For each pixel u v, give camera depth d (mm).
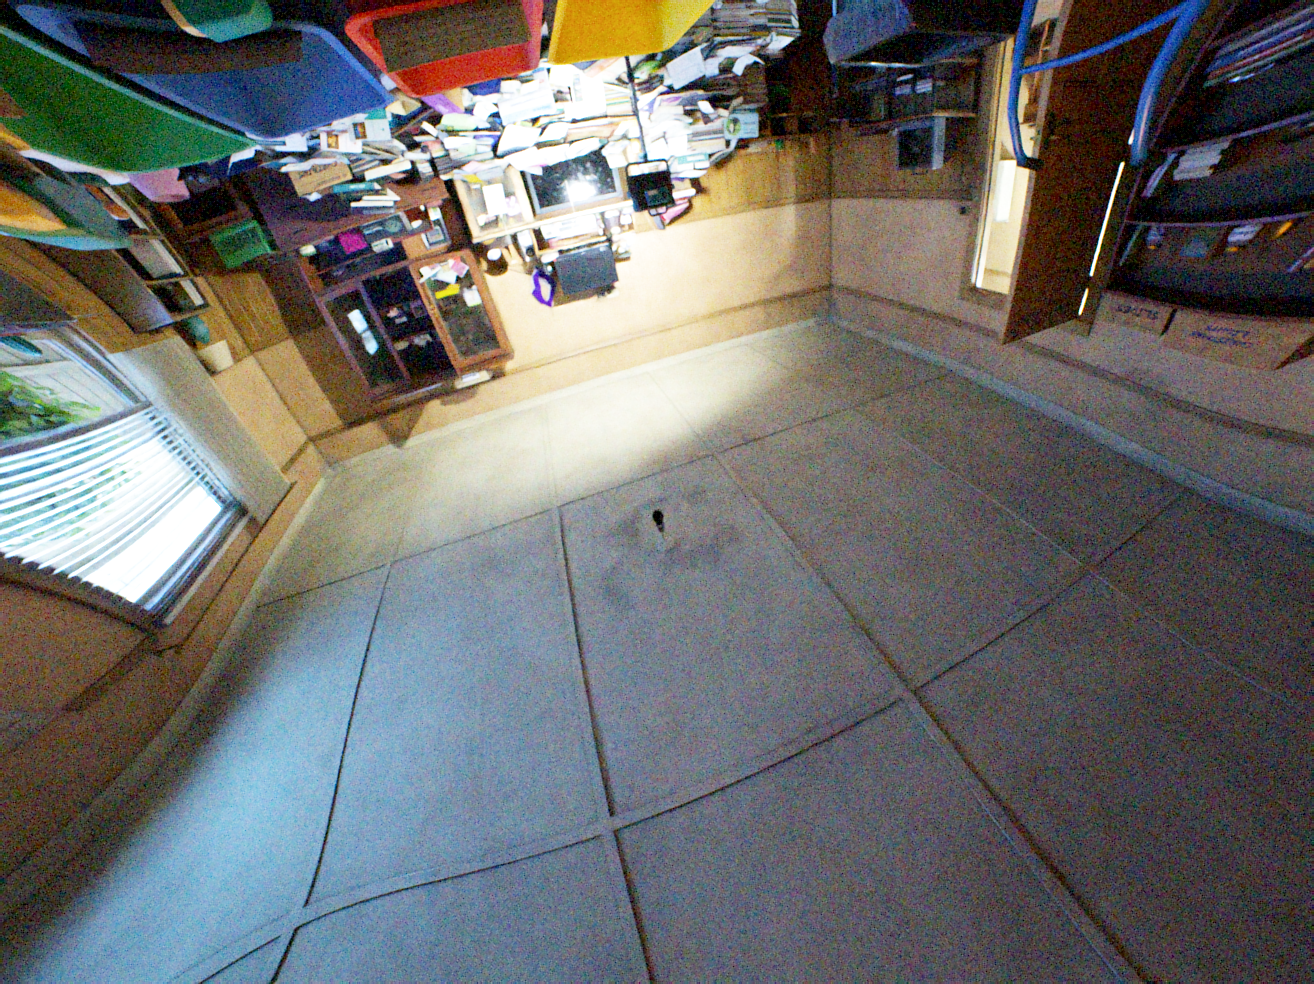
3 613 1295
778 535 2153
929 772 1156
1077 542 1720
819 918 899
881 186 3322
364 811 1268
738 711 1464
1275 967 732
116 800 1352
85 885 1177
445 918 983
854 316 4369
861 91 2641
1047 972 735
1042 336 2482
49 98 556
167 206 2056
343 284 2826
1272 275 1346
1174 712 1057
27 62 542
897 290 3645
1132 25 1283
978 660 1418
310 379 3299
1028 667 1340
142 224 1953
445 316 3439
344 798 1308
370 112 1621
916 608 1664
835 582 1858
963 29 744
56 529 2047
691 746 1387
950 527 1980
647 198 1988
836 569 1917
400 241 3005
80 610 1435
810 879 988
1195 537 1543
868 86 2540
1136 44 1345
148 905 1094
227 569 2220
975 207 2581
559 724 1521
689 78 2095
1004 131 3456
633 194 1975
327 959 925
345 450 3746
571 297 3753
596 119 2376
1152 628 1292
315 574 2506
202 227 2168
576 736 1474
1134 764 983
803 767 1262
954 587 1702
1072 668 1282
